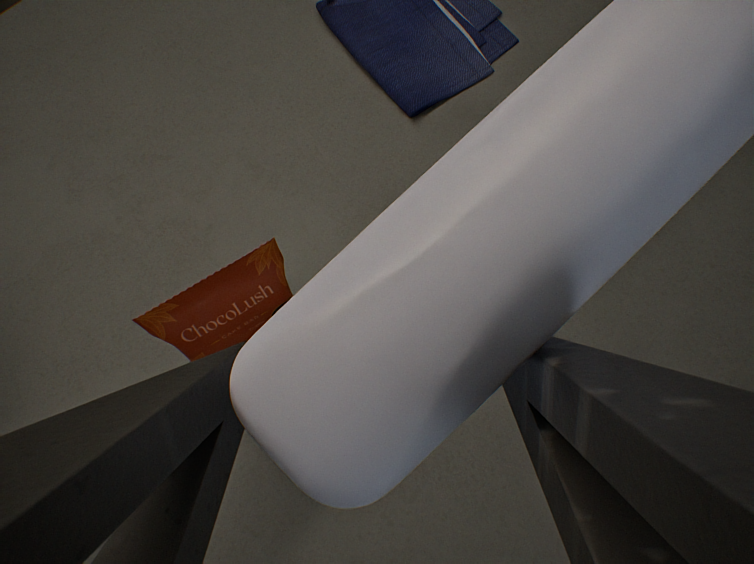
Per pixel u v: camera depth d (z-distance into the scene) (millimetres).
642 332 467
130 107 603
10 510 55
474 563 409
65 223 550
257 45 625
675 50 88
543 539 412
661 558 78
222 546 426
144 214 548
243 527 430
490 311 83
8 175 578
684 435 59
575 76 90
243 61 618
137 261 528
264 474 444
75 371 489
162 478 79
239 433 108
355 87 592
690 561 54
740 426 59
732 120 91
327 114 581
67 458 65
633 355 460
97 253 535
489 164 87
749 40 90
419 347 83
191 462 95
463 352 83
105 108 605
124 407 80
